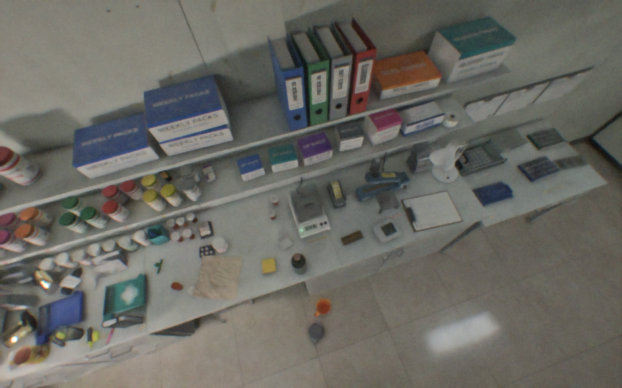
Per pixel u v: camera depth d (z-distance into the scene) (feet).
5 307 4.953
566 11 4.361
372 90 3.861
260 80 3.666
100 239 5.550
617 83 7.032
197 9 2.753
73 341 4.709
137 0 2.543
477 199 5.750
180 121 3.025
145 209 4.258
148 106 3.062
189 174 4.158
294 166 4.503
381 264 6.721
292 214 5.722
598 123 9.030
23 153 3.476
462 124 4.870
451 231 5.991
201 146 3.439
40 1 2.342
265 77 3.652
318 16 3.193
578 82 6.316
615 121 8.884
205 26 2.906
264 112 3.725
